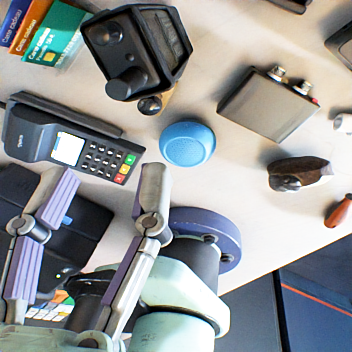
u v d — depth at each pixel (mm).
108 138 393
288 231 496
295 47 316
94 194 511
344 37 270
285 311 1434
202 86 359
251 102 325
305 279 1715
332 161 398
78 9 299
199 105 375
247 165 423
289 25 303
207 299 365
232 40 321
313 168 347
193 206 493
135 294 105
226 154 416
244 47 324
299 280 1679
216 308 375
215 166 433
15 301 109
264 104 324
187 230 467
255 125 342
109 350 89
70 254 420
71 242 434
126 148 391
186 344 335
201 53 335
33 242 129
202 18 312
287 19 300
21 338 89
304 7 267
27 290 115
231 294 1322
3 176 452
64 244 426
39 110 386
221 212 492
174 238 471
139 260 108
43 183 146
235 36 318
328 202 444
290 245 517
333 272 1660
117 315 98
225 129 391
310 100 323
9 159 488
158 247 119
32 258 124
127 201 510
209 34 321
